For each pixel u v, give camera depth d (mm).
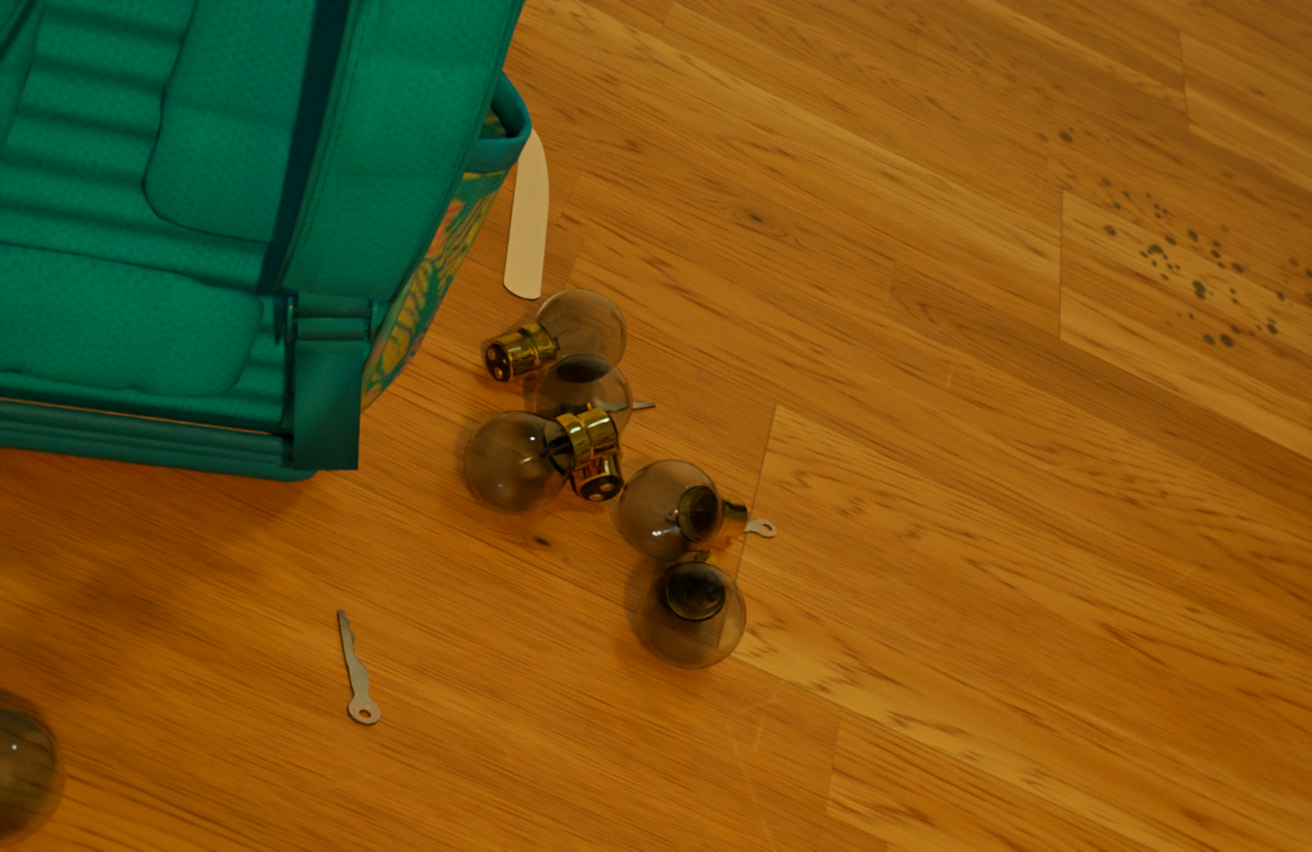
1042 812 958
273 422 878
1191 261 1488
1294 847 1016
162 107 762
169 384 830
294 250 750
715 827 865
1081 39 1735
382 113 692
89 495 862
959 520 1113
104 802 748
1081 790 982
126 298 797
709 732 907
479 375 1036
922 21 1622
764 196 1299
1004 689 1017
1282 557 1224
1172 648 1104
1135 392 1304
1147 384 1318
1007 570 1096
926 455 1149
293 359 856
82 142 766
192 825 757
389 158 708
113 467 880
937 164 1437
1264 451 1315
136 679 798
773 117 1388
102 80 754
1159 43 1805
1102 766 1003
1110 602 1113
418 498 946
